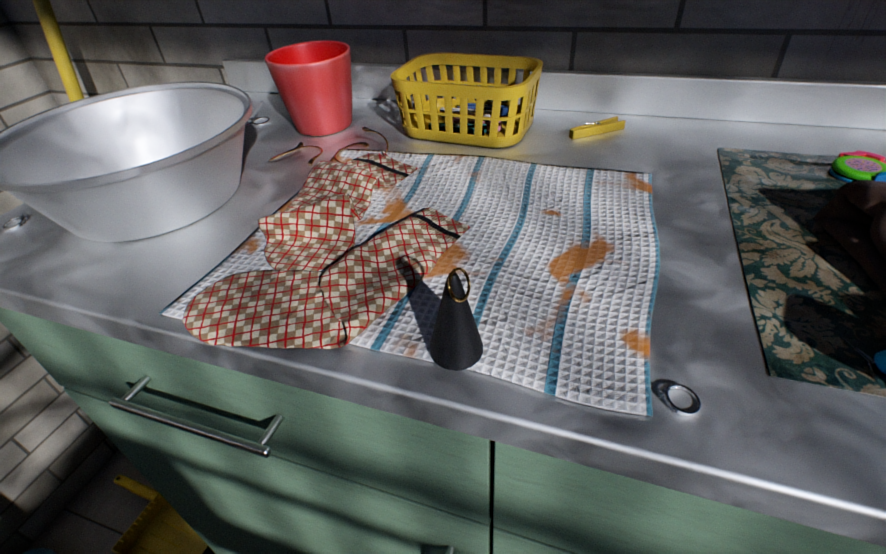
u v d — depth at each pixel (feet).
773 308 1.102
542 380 0.982
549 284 1.216
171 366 1.468
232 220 1.568
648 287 1.178
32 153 1.610
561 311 1.137
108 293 1.311
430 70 2.104
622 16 1.856
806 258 1.231
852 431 0.862
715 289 1.170
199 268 1.373
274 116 2.286
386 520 1.684
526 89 1.716
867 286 1.138
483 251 1.341
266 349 1.110
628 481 1.045
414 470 1.361
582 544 1.304
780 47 1.754
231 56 2.555
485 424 0.960
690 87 1.885
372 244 1.338
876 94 1.705
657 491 1.033
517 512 1.313
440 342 0.997
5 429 3.266
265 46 2.450
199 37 2.547
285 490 1.841
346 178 1.624
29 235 1.576
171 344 1.206
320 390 1.099
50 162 1.657
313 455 1.536
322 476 1.624
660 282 1.202
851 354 0.986
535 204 1.515
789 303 1.111
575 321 1.107
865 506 0.763
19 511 3.439
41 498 3.574
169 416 1.441
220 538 2.746
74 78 2.700
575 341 1.058
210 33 2.510
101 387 1.801
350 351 1.089
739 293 1.154
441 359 1.012
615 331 1.073
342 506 1.743
